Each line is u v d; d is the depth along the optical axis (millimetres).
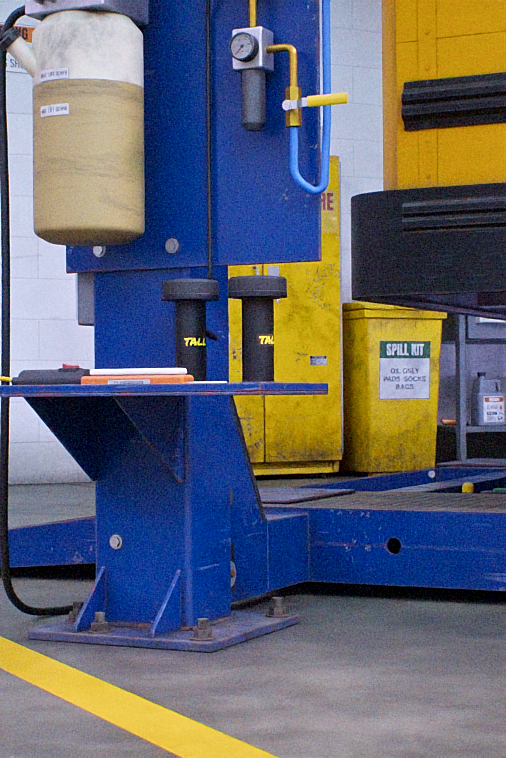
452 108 3163
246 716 2087
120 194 2595
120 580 2795
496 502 3429
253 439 7633
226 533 2863
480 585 3148
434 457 8004
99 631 2710
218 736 1964
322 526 3301
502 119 3135
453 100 3172
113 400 2803
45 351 7669
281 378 7709
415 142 3223
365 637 2752
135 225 2622
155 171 2757
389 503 3426
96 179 2576
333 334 7849
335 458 7846
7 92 7595
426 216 3196
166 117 2747
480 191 3147
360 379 7898
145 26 2762
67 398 2720
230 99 2692
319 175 2619
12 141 7603
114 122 2590
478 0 3165
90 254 2815
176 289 2595
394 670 2423
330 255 7846
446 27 3195
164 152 2749
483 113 3147
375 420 7853
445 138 3195
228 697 2219
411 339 7924
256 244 2669
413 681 2329
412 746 1902
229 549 2874
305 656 2558
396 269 3224
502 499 3523
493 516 3136
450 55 3191
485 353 8885
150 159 2761
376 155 8564
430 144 3207
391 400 7887
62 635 2725
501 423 8360
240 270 7611
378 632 2808
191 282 2591
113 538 2792
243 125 2622
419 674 2387
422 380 7957
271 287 2535
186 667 2465
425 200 3198
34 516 5562
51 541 3614
